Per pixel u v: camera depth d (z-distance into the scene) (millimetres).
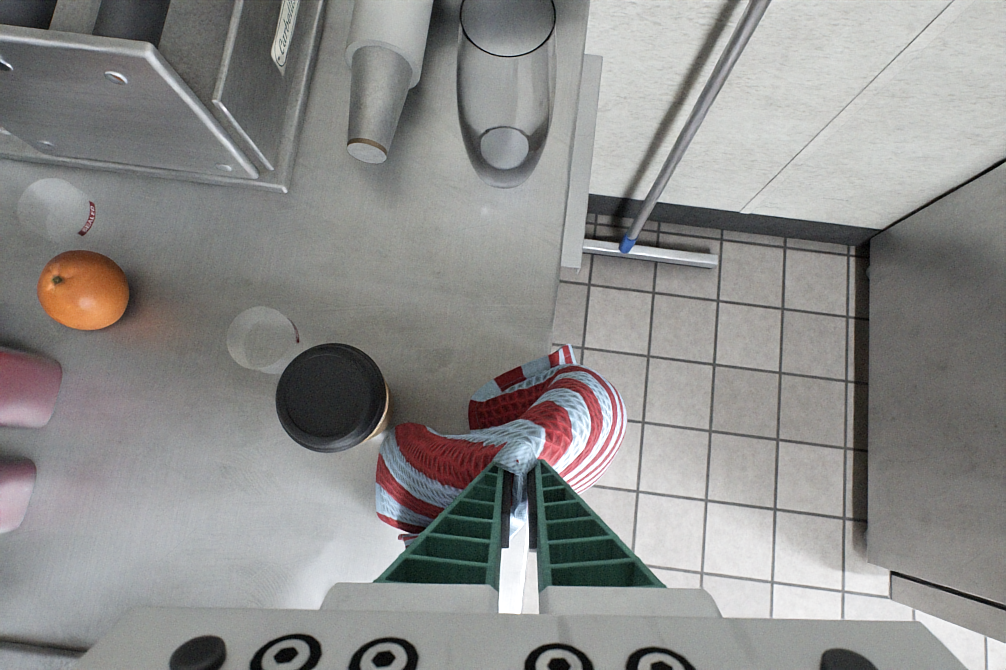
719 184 1211
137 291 451
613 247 1356
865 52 801
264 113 429
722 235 1417
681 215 1370
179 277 454
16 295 450
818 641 71
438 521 126
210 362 441
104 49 312
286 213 464
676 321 1376
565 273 1395
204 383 438
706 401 1342
